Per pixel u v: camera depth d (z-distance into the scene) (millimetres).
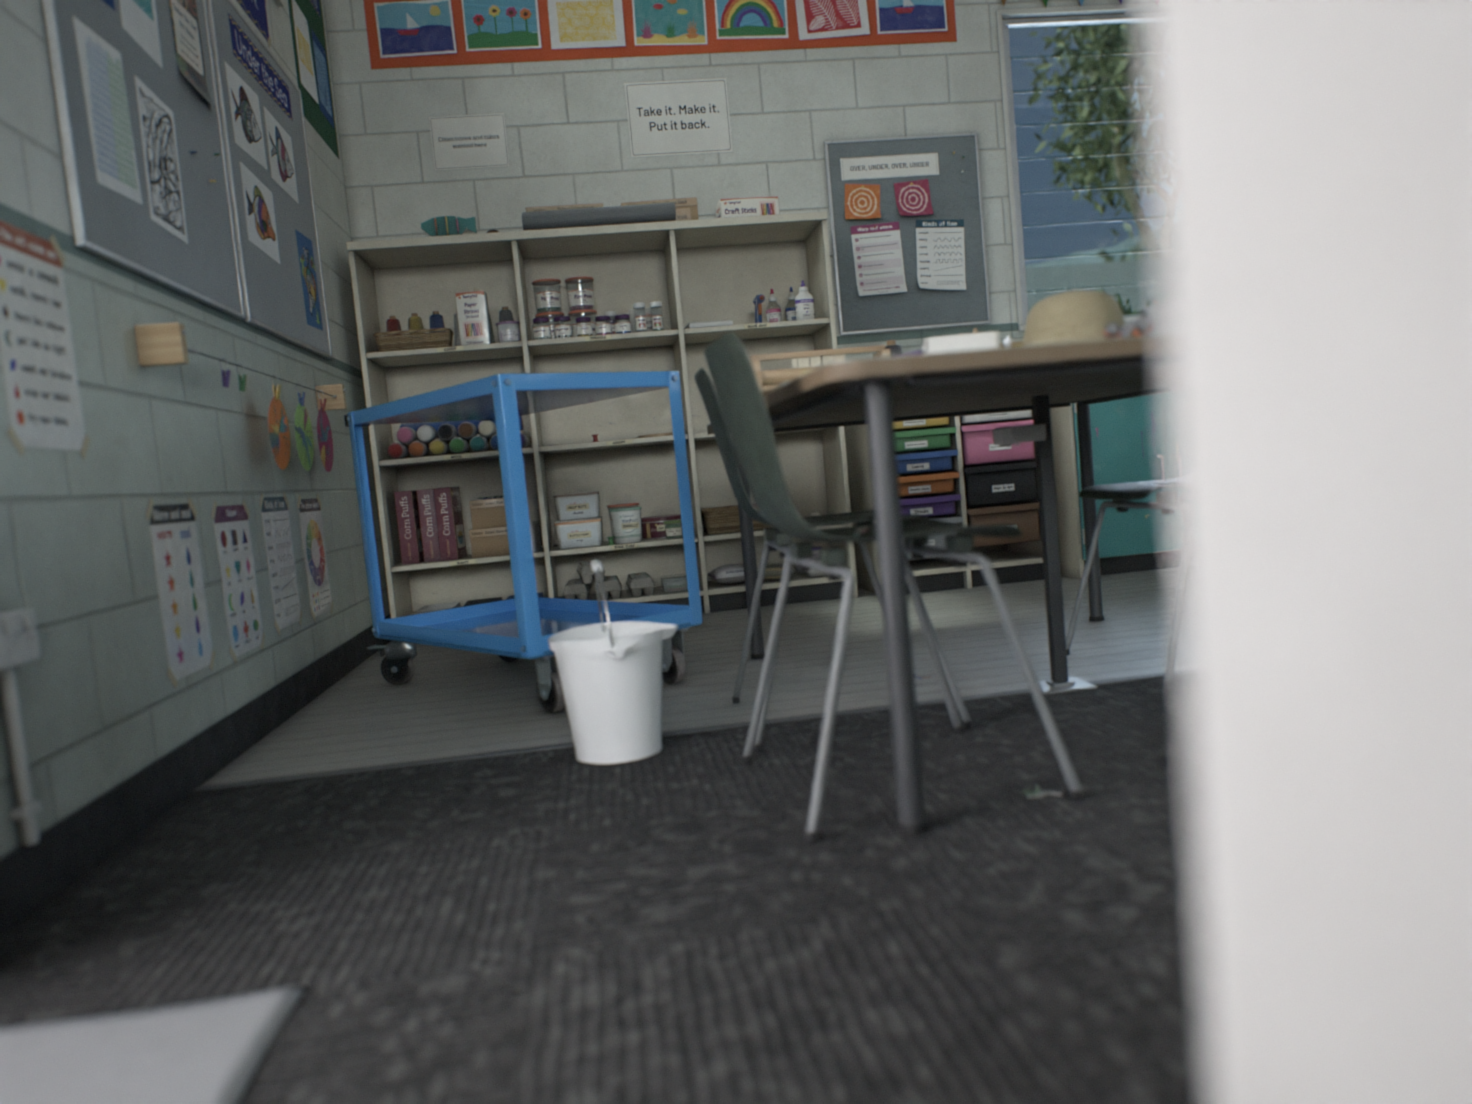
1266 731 276
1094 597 3356
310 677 3221
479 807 1973
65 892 1715
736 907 1417
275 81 3482
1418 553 218
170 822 2059
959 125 4761
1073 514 4414
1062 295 1921
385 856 1748
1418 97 207
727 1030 1108
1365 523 233
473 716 2781
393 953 1371
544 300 4438
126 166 2242
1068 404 3301
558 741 2426
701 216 4653
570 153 4571
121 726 2000
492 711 2823
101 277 2105
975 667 2822
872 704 2508
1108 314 1907
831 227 4710
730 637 3703
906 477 4341
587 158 4580
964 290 4799
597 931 1381
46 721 1742
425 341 4225
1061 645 2496
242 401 2878
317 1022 1206
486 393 2645
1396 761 231
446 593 4618
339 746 2576
